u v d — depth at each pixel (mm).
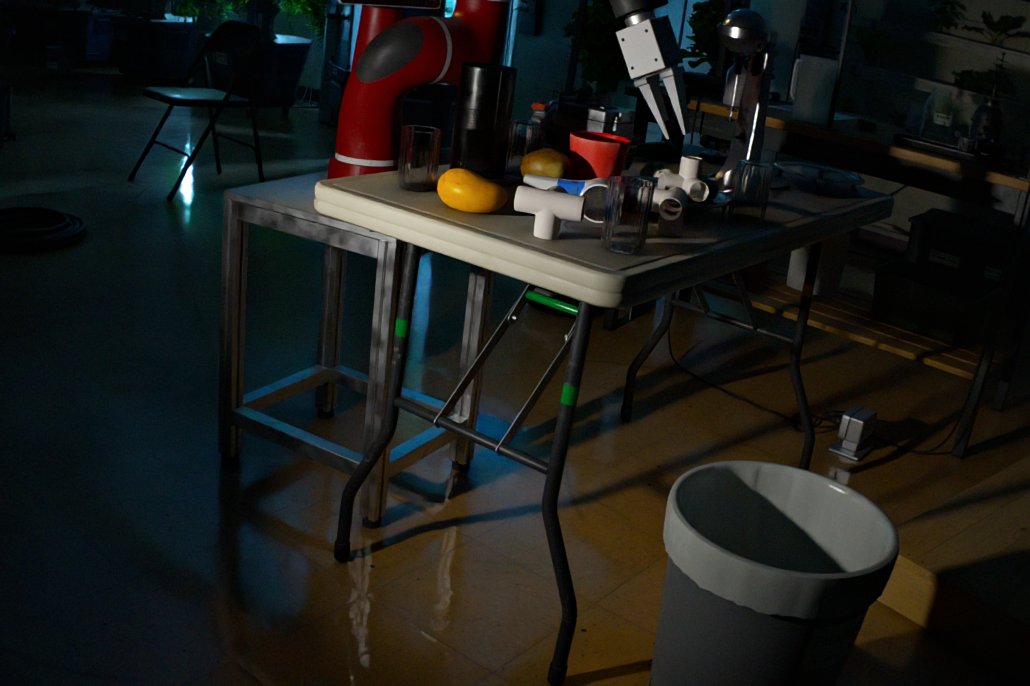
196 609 1758
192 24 7503
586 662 1762
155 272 3449
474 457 2456
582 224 1604
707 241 1605
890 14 4803
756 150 1950
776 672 1385
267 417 2205
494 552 2070
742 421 2845
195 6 6506
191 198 4448
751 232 1709
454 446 2367
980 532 2105
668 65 1749
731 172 1979
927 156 2626
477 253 1481
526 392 2862
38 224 3818
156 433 2360
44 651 1578
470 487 2315
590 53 5135
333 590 1875
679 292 3815
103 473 2152
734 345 3443
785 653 1371
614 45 5024
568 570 1644
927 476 2632
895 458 2720
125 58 7522
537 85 6216
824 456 2684
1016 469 2439
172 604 1760
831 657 1399
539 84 6205
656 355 3261
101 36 8211
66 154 5054
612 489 2384
